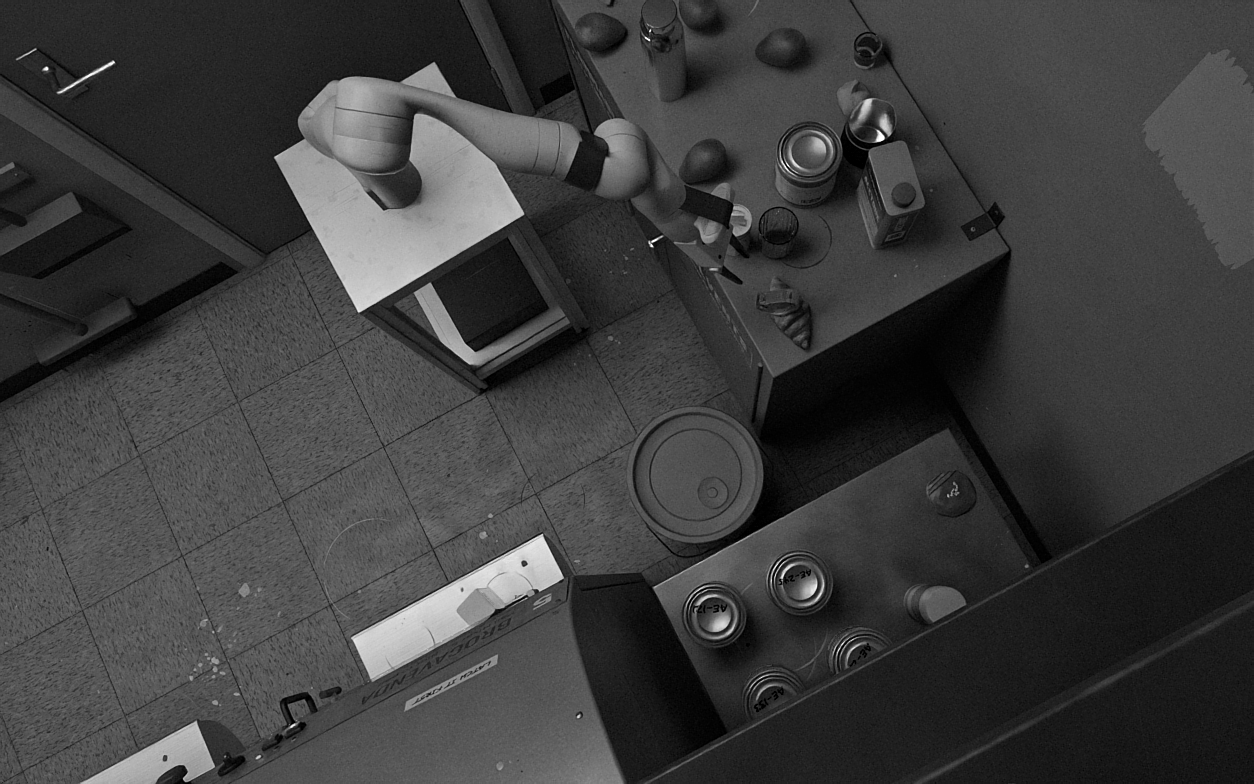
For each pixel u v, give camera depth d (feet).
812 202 5.813
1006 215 5.589
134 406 9.255
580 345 8.939
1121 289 4.815
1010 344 6.505
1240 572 3.046
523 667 4.010
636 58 6.146
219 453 9.103
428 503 8.842
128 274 8.514
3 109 6.125
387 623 7.008
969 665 3.078
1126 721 1.647
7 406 9.377
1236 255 3.861
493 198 6.115
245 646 8.797
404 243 6.124
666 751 4.721
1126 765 1.637
